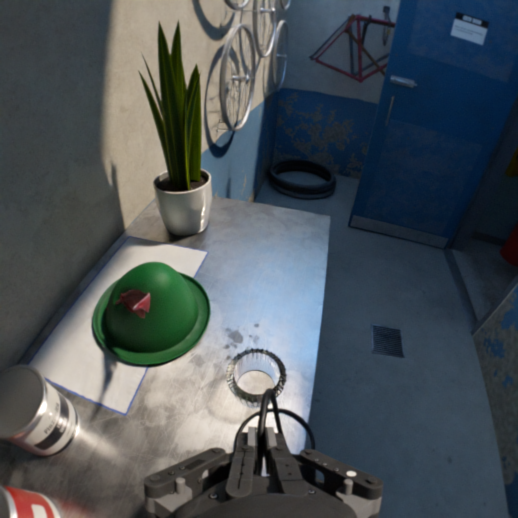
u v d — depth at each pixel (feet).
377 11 6.319
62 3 1.153
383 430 3.863
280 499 0.270
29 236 1.461
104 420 1.287
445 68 4.557
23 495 0.793
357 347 4.968
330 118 8.805
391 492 3.185
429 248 7.300
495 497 2.962
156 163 2.791
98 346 1.601
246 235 2.498
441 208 6.548
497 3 3.438
